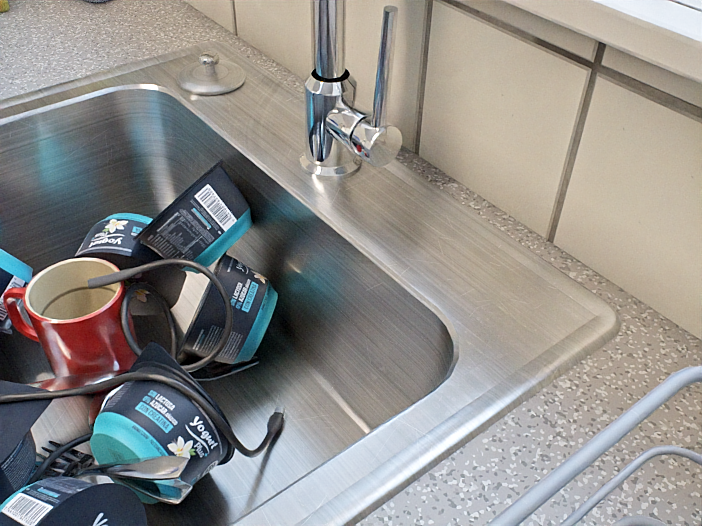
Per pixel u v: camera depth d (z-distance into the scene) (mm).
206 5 839
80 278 647
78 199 744
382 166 554
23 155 687
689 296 467
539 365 449
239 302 618
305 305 638
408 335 524
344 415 631
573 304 493
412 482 391
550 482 252
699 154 423
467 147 579
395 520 375
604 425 421
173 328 661
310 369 667
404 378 549
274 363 674
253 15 764
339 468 394
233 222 613
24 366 667
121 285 611
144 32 811
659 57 381
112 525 493
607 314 484
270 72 745
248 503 567
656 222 465
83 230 764
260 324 628
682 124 424
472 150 576
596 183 490
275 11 726
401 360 543
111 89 711
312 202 575
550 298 497
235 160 648
